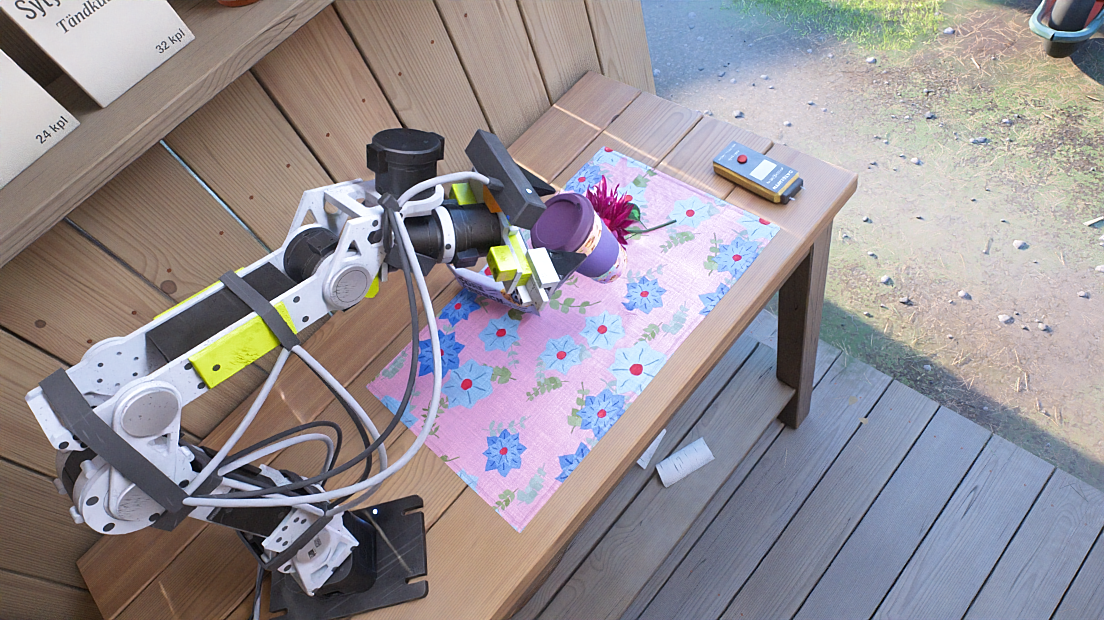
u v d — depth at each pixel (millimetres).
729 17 2564
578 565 1425
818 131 2157
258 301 568
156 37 643
